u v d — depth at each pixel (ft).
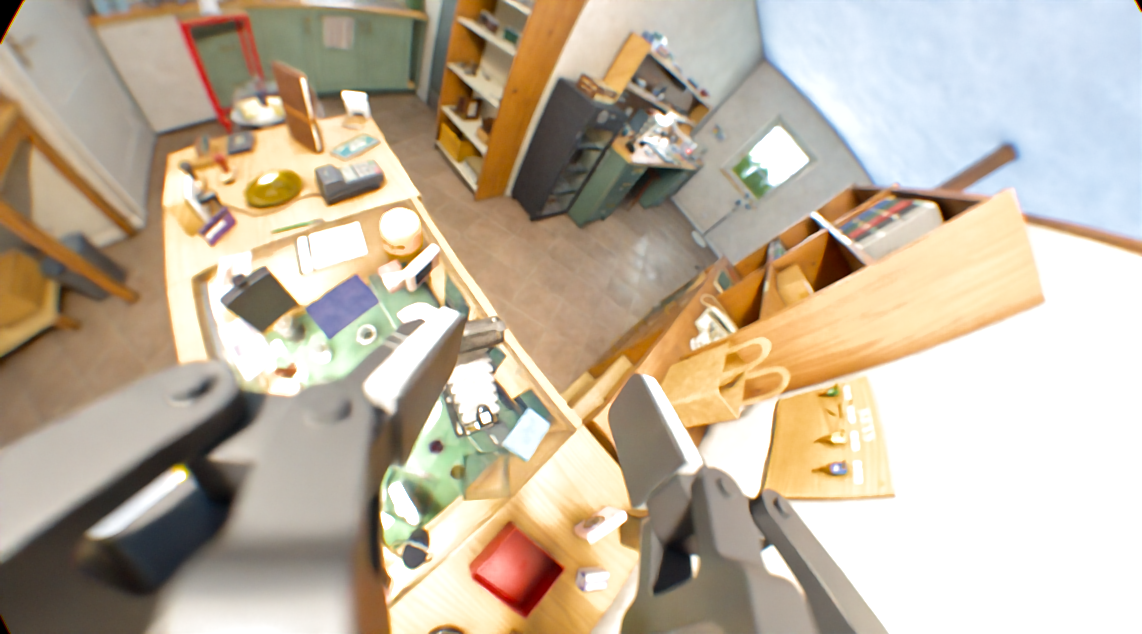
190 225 0.759
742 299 3.830
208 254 0.865
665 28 3.942
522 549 1.282
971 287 0.762
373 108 5.626
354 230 1.511
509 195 6.865
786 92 7.073
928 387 0.944
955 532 0.404
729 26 4.507
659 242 10.111
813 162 8.071
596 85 3.897
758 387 2.332
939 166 2.602
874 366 1.442
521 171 6.024
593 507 1.630
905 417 0.977
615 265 7.851
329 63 3.958
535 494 1.492
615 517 1.478
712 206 12.122
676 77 5.824
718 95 8.183
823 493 1.062
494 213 6.283
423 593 0.922
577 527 1.485
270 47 2.550
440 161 6.105
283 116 1.866
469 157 5.773
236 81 2.493
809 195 8.707
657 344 2.797
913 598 0.374
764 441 1.877
